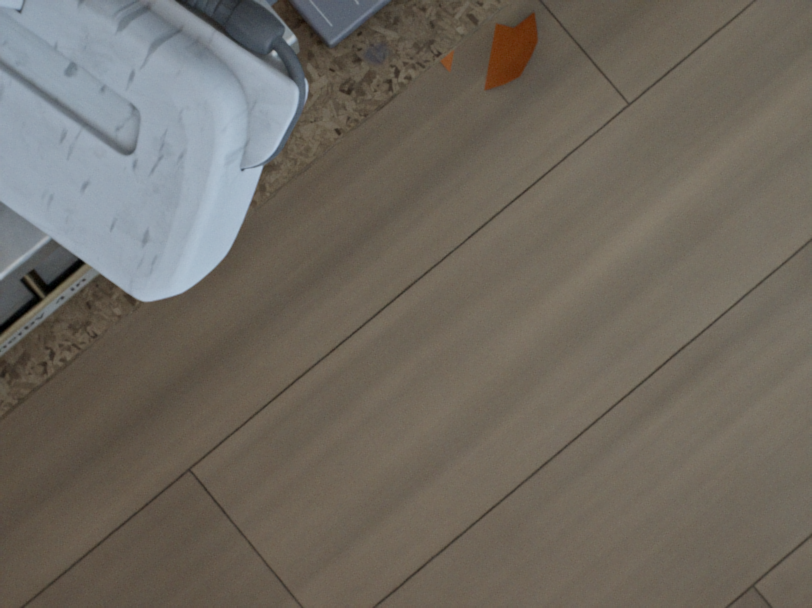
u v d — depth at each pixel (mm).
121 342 1673
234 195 573
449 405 1667
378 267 1680
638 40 1701
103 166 567
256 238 1683
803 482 1660
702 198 1686
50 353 1472
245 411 1667
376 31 1499
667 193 1687
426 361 1671
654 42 1701
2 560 1653
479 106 1695
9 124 574
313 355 1672
